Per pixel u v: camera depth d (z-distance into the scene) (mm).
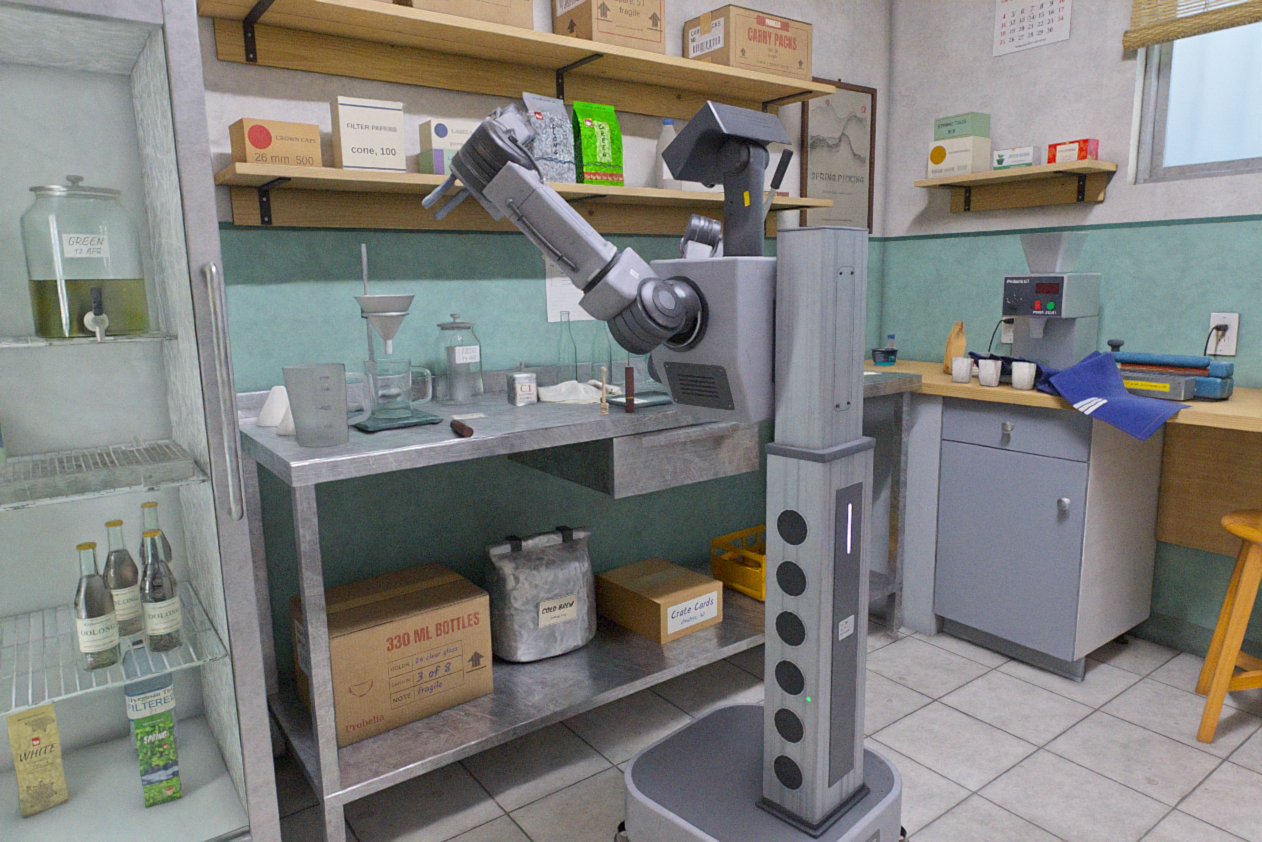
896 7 3113
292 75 1916
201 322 1296
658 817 1445
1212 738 2059
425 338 2191
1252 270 2305
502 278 2303
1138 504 2468
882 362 3058
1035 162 2646
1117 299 2599
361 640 1756
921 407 2630
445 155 1979
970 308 3010
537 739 2140
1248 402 2083
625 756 2057
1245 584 2015
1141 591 2566
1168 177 2498
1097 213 2619
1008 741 2091
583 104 2277
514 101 2257
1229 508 2392
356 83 2004
